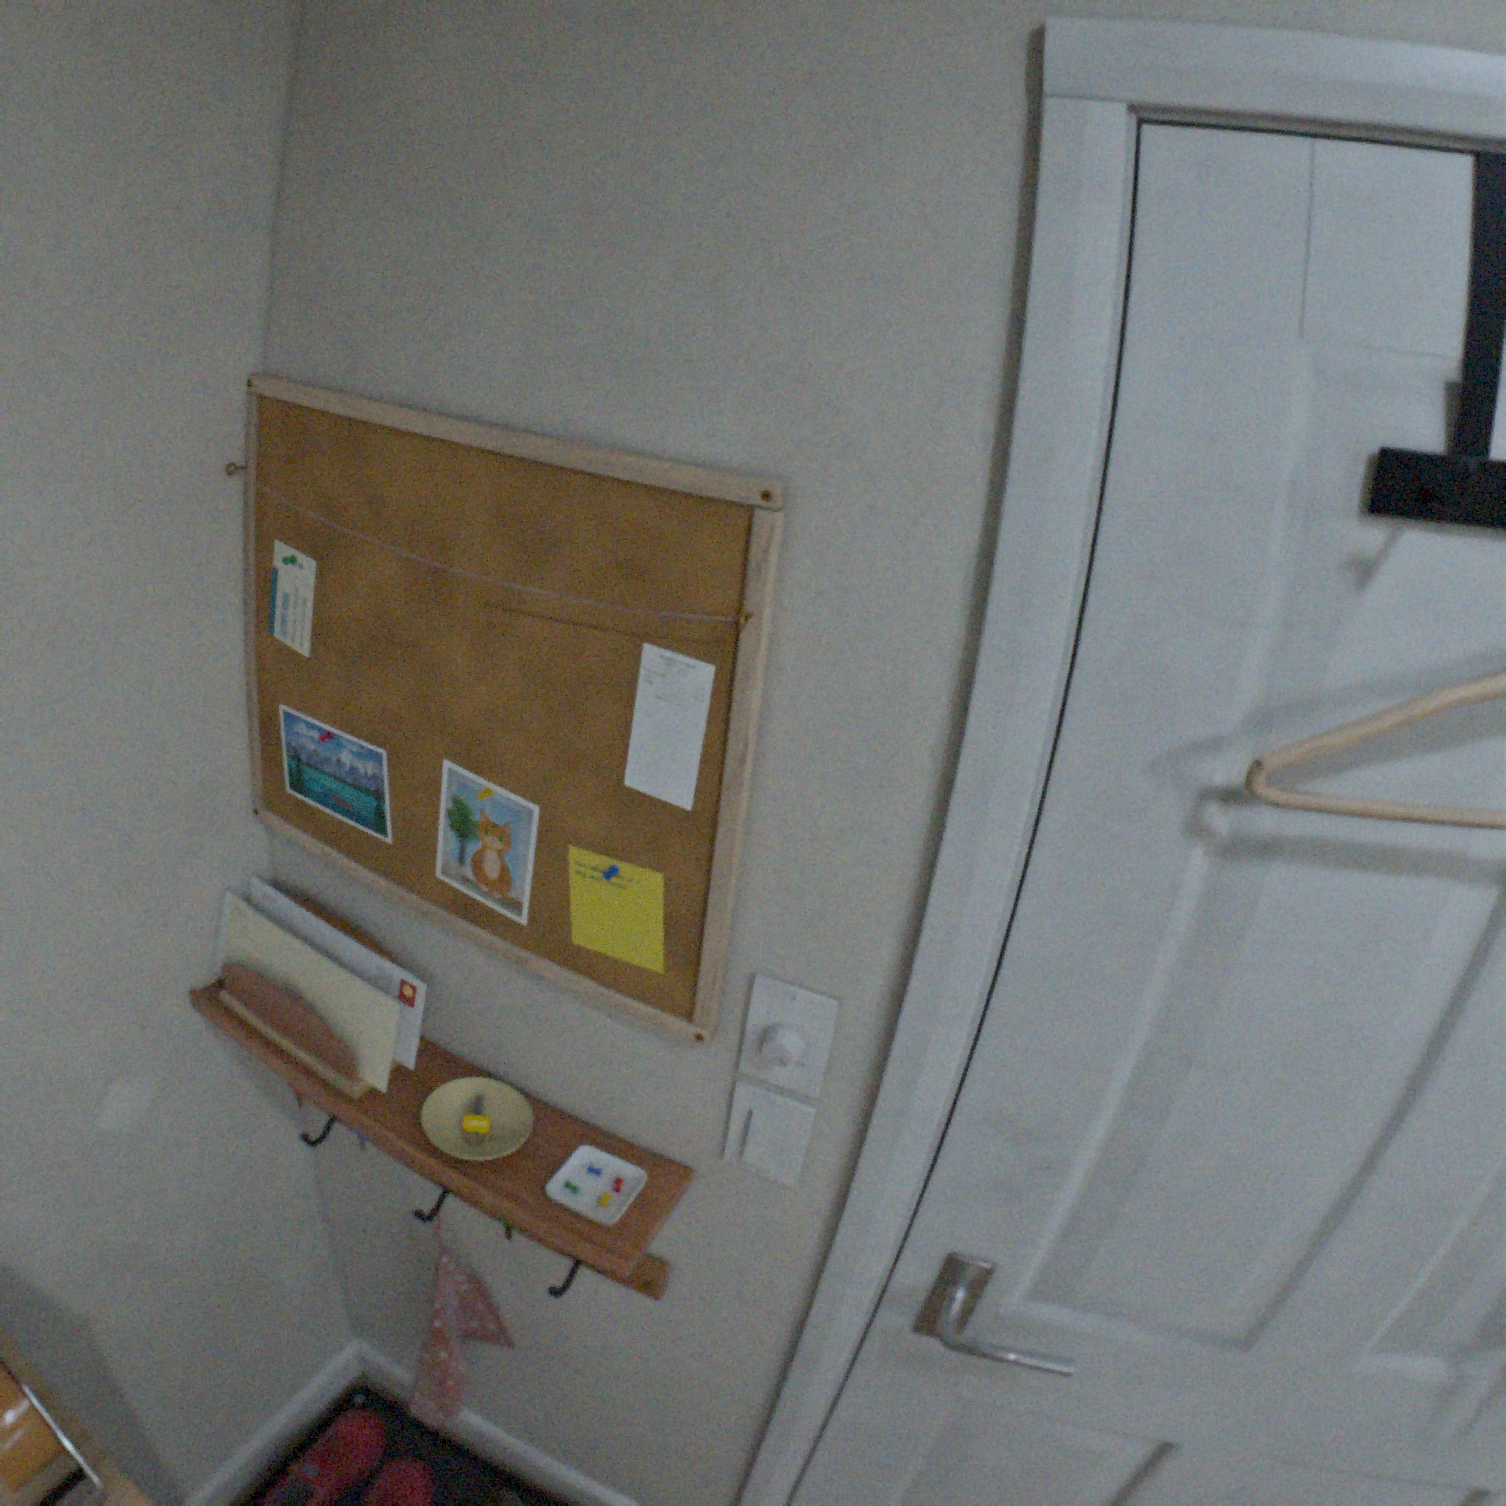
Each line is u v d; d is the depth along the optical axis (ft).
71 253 2.024
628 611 2.060
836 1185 1.851
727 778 1.935
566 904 2.143
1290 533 1.556
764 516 1.906
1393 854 1.397
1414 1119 1.271
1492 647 1.346
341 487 2.452
